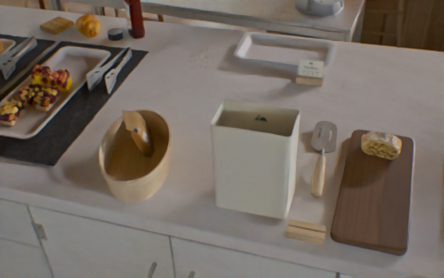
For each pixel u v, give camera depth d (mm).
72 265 1324
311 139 1307
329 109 1406
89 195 1178
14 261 1401
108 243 1216
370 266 997
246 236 1066
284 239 1056
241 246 1075
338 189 1163
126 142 1316
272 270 1094
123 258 1235
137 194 1137
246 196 1089
